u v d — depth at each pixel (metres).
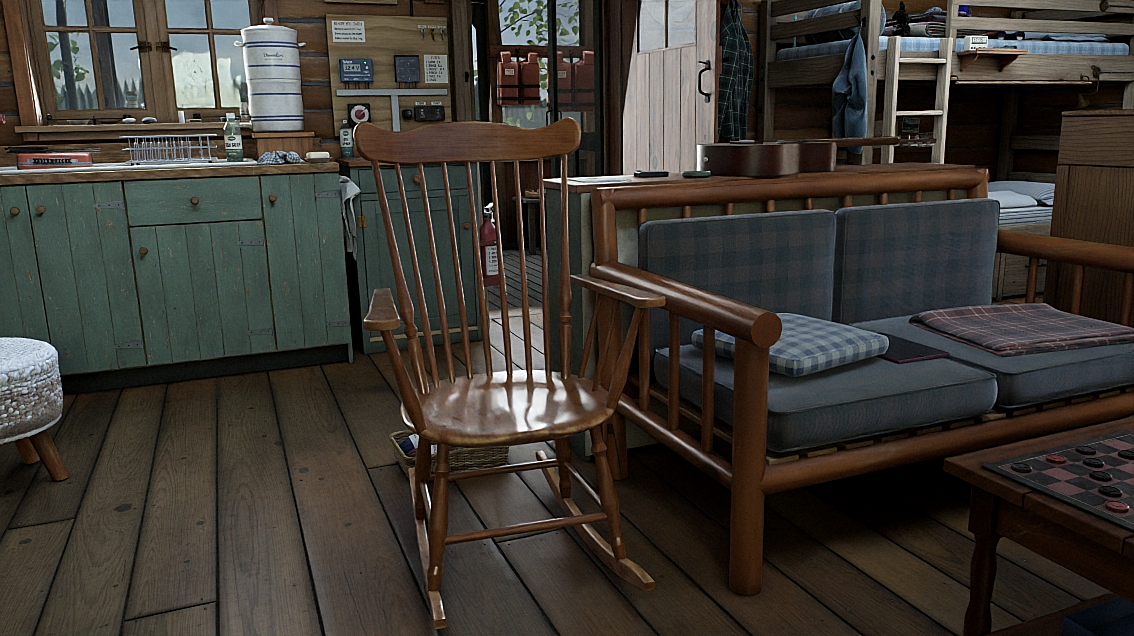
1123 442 1.449
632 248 2.512
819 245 2.486
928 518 2.188
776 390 1.921
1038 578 1.894
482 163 6.930
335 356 3.759
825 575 1.926
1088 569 1.241
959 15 4.426
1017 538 1.353
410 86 4.137
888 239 2.577
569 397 1.957
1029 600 1.809
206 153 3.848
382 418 3.032
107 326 3.320
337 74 3.997
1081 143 2.626
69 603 1.874
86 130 3.624
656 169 4.282
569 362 2.073
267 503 2.358
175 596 1.894
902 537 2.092
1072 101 5.249
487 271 4.068
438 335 4.009
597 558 2.024
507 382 2.058
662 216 2.529
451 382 2.053
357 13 3.999
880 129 5.287
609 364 2.408
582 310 2.497
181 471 2.593
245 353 3.540
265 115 3.630
